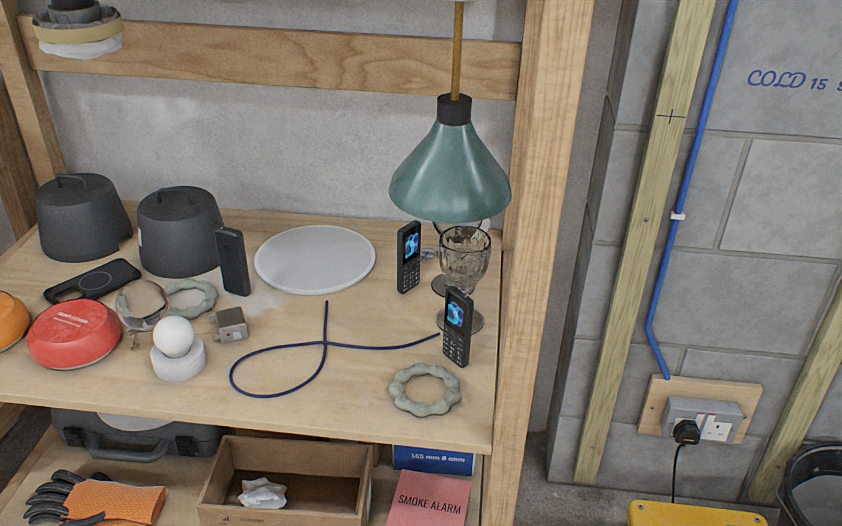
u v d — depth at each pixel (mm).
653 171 1190
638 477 1658
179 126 1459
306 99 1391
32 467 1496
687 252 1301
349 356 1137
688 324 1391
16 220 1554
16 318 1136
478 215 854
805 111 1128
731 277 1318
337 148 1443
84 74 1419
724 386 1445
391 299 1261
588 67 1288
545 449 1795
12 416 1563
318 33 1253
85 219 1304
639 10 1072
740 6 1052
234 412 1034
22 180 1524
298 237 1411
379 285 1294
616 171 1226
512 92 1270
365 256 1360
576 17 650
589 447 1584
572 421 1581
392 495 1433
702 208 1245
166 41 1296
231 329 1148
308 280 1293
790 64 1090
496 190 867
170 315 1190
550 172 741
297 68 1294
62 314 1128
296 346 1154
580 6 644
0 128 1442
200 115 1439
